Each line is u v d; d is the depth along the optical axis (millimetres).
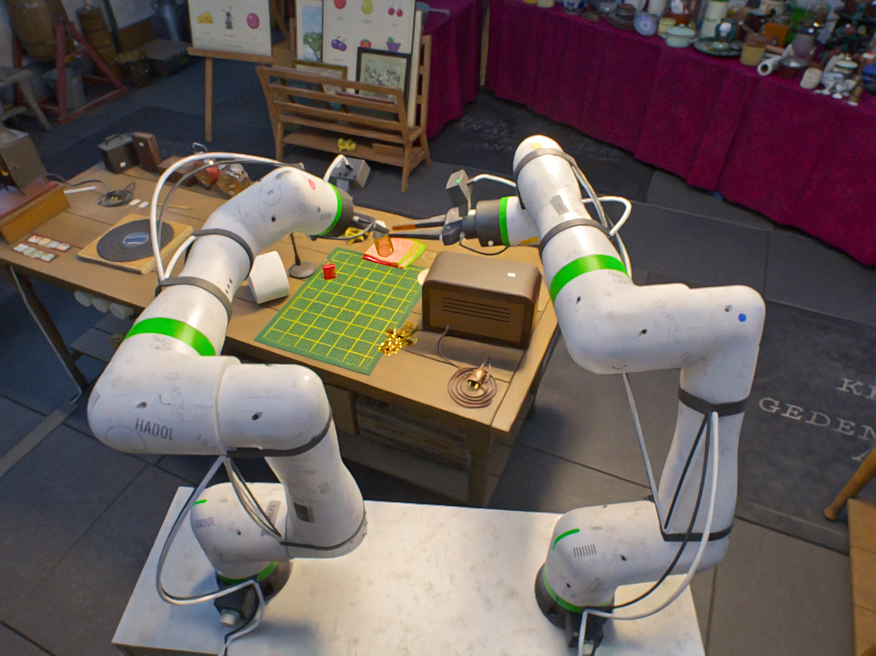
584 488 2172
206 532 1020
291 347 1632
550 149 1106
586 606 1047
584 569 977
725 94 3241
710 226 3404
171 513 1304
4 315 2917
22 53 4575
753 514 2082
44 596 1900
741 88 3164
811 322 2803
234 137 4322
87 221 2120
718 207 3552
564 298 887
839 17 3176
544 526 1272
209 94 4077
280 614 1144
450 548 1239
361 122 3574
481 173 3880
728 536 999
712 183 3535
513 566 1208
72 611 1865
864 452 2263
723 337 841
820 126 2934
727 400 887
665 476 1005
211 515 1025
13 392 2545
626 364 839
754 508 2099
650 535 986
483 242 1270
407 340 1645
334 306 1755
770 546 1995
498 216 1236
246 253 1009
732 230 3372
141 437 709
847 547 1985
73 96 4727
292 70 3485
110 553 2008
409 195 3689
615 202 3603
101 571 1961
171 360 737
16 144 1966
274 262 1706
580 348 840
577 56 3935
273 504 1034
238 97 4870
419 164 3979
